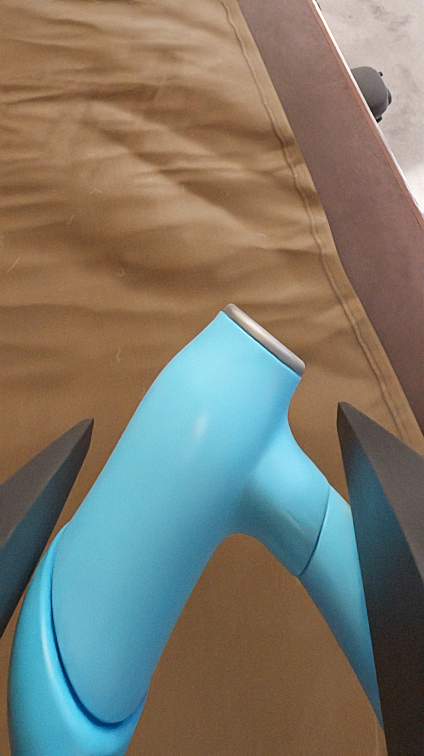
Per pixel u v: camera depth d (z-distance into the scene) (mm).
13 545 80
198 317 182
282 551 94
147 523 85
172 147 210
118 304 180
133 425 95
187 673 150
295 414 173
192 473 87
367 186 219
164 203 199
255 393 95
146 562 84
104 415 165
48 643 82
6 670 148
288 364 101
